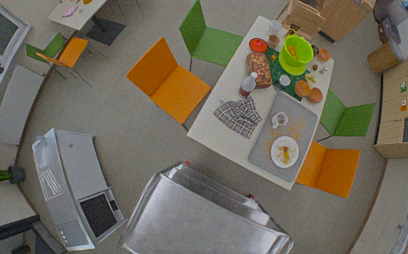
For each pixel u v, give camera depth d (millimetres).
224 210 780
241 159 985
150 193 797
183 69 1369
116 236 1543
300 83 1029
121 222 1486
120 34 1961
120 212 1583
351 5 1190
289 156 975
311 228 1570
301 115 1024
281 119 998
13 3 637
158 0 2064
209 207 790
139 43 1927
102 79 1849
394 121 1384
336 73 1890
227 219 779
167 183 807
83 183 1212
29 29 1051
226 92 1049
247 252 745
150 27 1970
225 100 1041
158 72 1227
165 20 1987
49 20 1358
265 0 2076
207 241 758
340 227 1553
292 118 1020
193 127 1013
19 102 1405
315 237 1546
